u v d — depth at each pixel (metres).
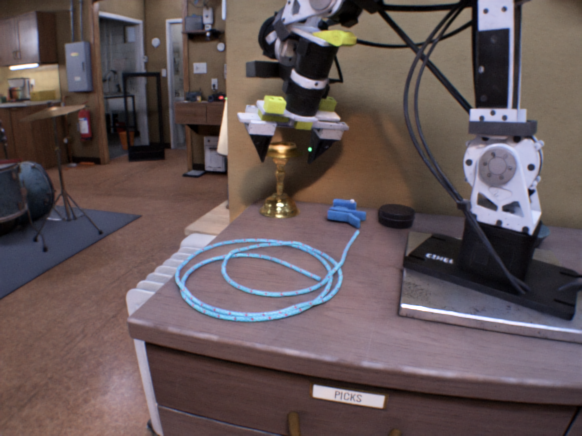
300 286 0.456
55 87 4.654
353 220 0.646
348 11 0.504
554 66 0.601
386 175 0.737
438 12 0.619
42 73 4.630
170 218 2.997
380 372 0.328
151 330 0.374
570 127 0.627
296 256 0.536
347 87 0.699
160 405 0.428
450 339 0.360
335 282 0.468
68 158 4.977
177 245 2.507
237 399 0.390
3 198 1.967
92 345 1.496
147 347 0.395
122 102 7.678
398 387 0.329
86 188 3.775
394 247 0.574
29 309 1.697
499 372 0.312
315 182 0.775
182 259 1.036
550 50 0.594
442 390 0.320
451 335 0.367
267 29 0.576
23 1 4.351
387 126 0.706
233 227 0.635
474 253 0.432
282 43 0.561
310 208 0.743
